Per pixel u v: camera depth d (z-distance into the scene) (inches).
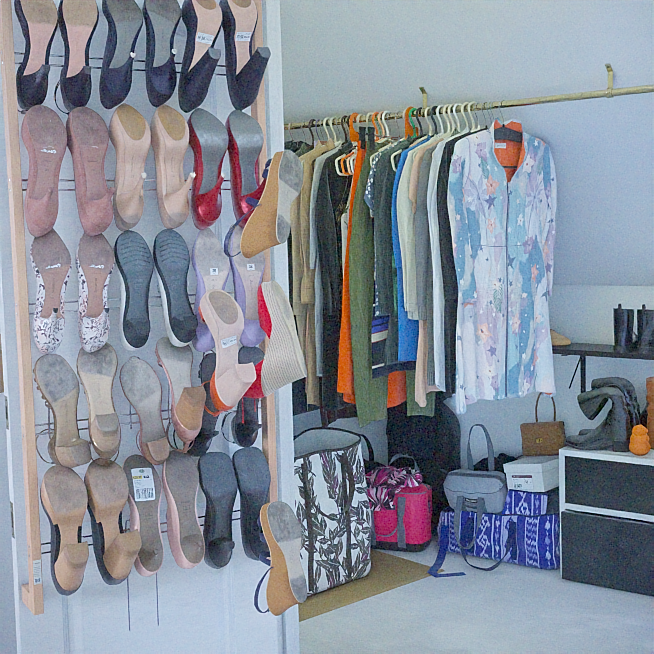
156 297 89.18
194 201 88.63
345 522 162.11
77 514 83.99
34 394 88.36
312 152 154.73
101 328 83.91
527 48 136.06
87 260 84.24
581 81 137.42
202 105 94.22
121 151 84.48
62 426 85.17
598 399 160.95
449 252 141.72
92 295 84.50
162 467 94.44
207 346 89.55
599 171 150.67
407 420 186.73
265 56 86.39
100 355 86.58
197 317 89.53
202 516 92.60
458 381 140.97
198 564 96.83
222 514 91.48
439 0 134.75
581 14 128.26
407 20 139.75
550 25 131.47
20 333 83.25
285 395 102.77
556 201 150.33
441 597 157.54
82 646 91.97
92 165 83.68
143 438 88.92
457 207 138.49
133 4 85.59
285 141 164.60
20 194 82.54
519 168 144.52
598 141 145.61
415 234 141.42
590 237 164.21
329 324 153.92
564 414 179.85
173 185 87.37
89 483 85.13
